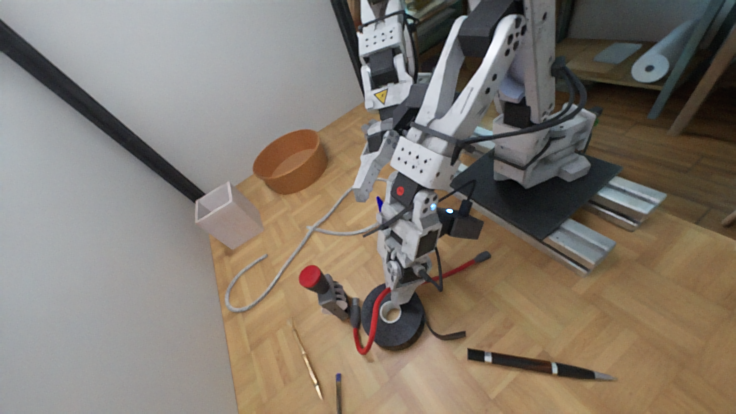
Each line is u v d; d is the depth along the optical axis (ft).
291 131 2.384
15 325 0.660
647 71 4.604
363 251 1.439
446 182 0.719
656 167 4.250
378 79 0.997
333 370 1.098
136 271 1.131
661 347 0.823
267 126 2.249
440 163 0.661
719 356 0.771
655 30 5.235
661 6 4.982
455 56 0.689
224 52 1.829
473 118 0.649
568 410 0.802
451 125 0.657
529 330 0.964
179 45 1.690
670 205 3.818
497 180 1.257
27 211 0.881
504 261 1.153
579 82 0.627
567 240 0.994
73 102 1.514
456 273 1.190
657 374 0.789
